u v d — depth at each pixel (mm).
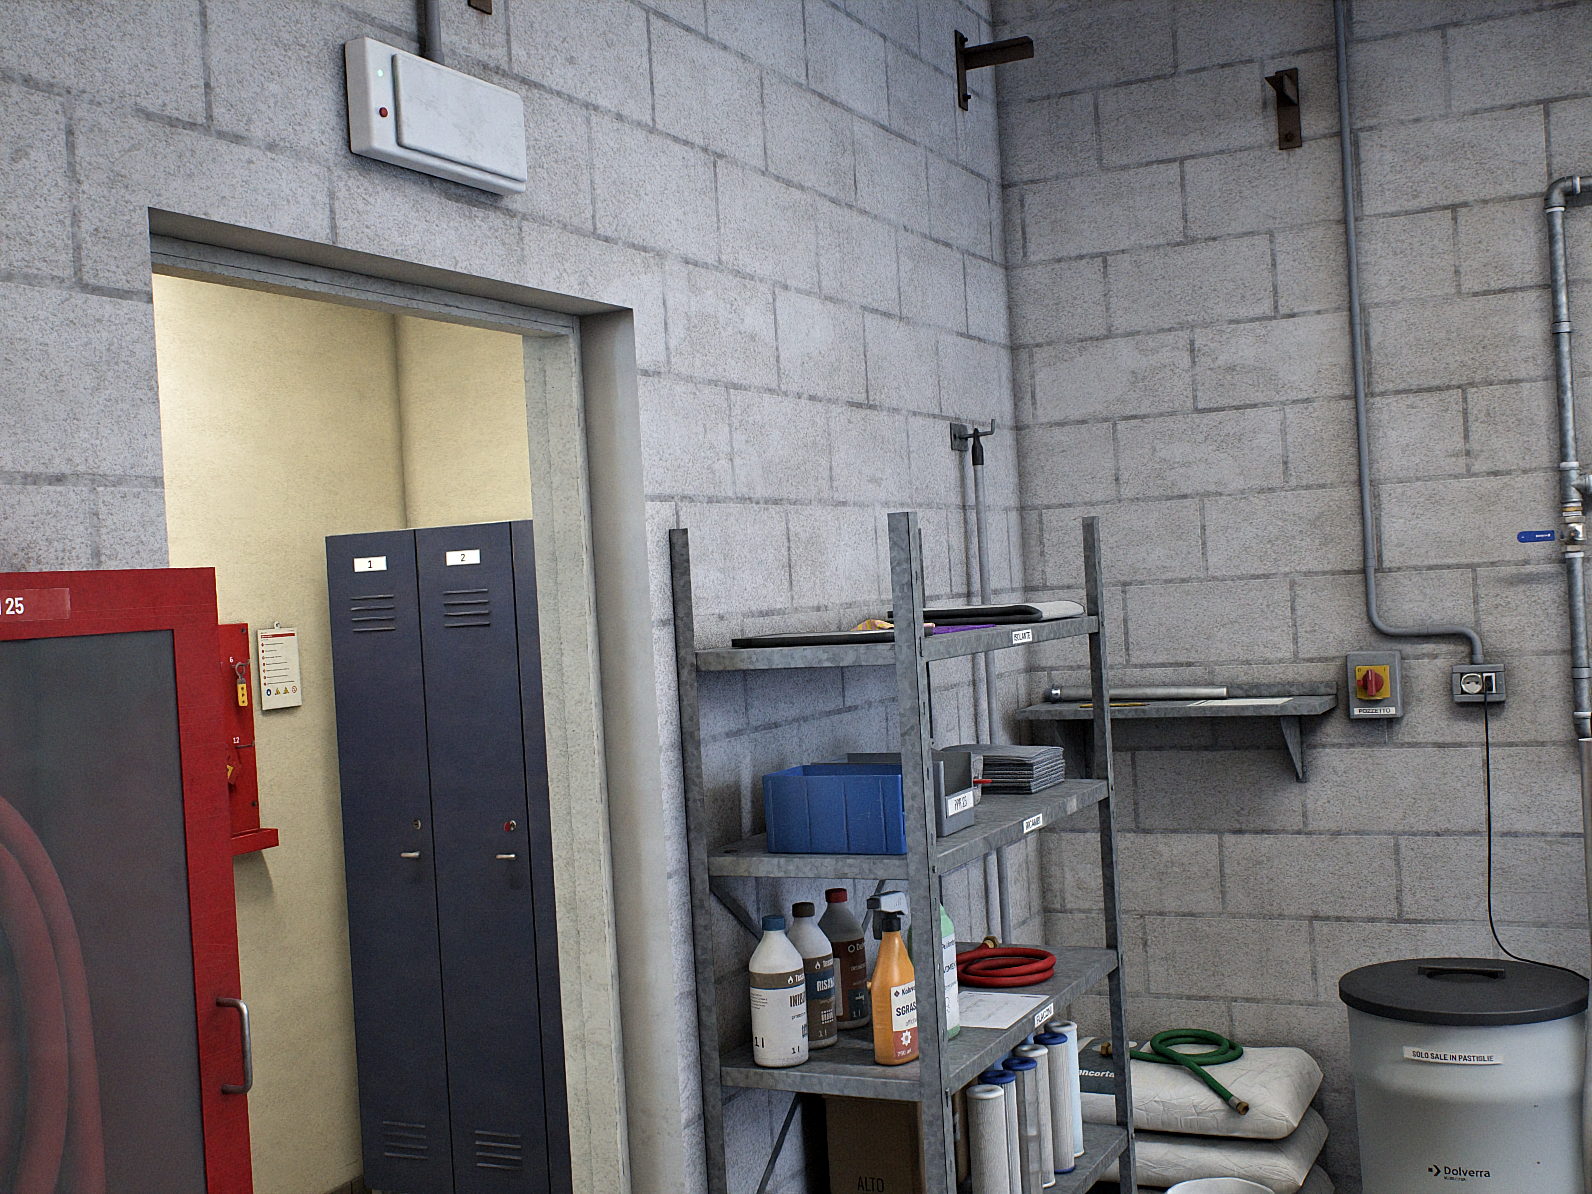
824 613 3406
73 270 1839
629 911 2870
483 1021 4591
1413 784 4059
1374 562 4061
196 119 2005
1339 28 4050
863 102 3695
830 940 3072
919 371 3897
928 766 2733
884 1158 3138
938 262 4031
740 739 3080
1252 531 4199
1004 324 4411
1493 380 3957
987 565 4062
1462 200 3973
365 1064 4766
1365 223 4065
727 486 3083
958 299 4133
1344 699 4120
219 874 1655
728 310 3118
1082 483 4377
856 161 3647
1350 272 4058
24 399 1777
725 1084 2887
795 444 3330
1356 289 4055
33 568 1776
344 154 2228
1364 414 4057
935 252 4018
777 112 3331
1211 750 4259
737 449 3123
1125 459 4328
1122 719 4352
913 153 3929
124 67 1914
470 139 2378
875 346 3688
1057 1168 3348
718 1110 2891
